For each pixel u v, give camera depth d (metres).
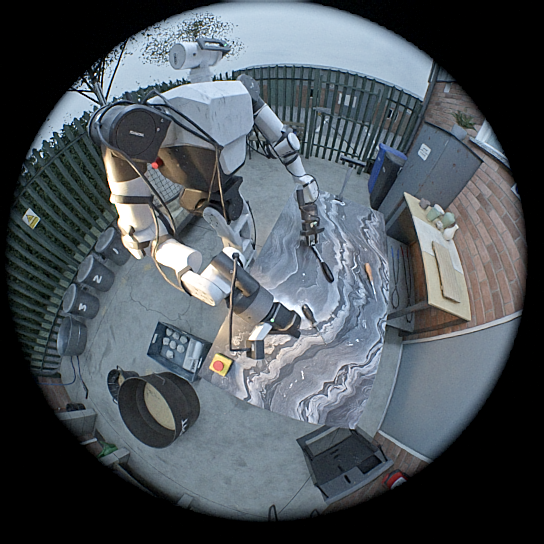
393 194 1.399
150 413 0.696
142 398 0.742
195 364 1.043
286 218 0.900
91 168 0.952
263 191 2.167
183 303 1.345
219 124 0.236
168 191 1.214
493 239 0.298
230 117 0.251
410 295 1.085
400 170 1.247
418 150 0.838
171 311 1.300
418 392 0.551
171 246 0.318
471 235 0.513
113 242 1.328
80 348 0.874
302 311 0.626
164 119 0.159
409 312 0.660
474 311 0.387
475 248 0.467
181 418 0.589
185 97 0.154
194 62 0.127
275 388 0.469
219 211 0.517
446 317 0.632
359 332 0.560
